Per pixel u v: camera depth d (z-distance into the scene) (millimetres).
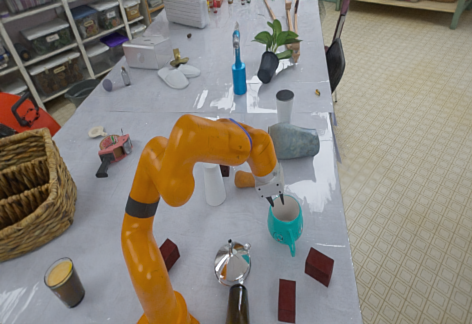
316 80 1687
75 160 1423
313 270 881
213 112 1580
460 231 1839
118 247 1057
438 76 2978
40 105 3178
